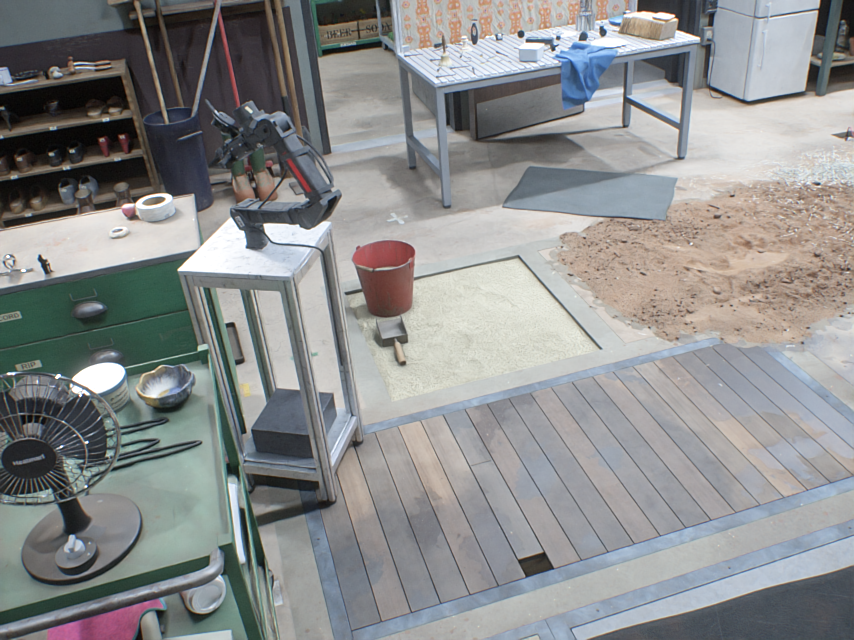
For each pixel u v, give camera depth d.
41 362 2.449
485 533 2.493
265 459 2.638
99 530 1.424
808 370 3.059
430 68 4.396
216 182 5.128
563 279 3.783
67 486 1.295
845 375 3.016
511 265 3.976
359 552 2.467
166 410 1.763
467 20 4.791
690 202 4.386
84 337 2.450
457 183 4.854
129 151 4.787
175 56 4.847
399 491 2.677
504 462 2.758
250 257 2.288
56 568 1.372
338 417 2.796
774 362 3.118
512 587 2.313
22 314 2.356
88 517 1.434
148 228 2.570
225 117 2.124
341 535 2.531
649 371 3.130
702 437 2.788
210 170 5.255
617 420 2.899
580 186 4.666
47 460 1.254
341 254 4.174
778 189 4.425
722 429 2.815
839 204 4.180
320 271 4.033
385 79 6.906
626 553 2.385
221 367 2.458
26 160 4.600
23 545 1.432
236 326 3.647
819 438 2.738
